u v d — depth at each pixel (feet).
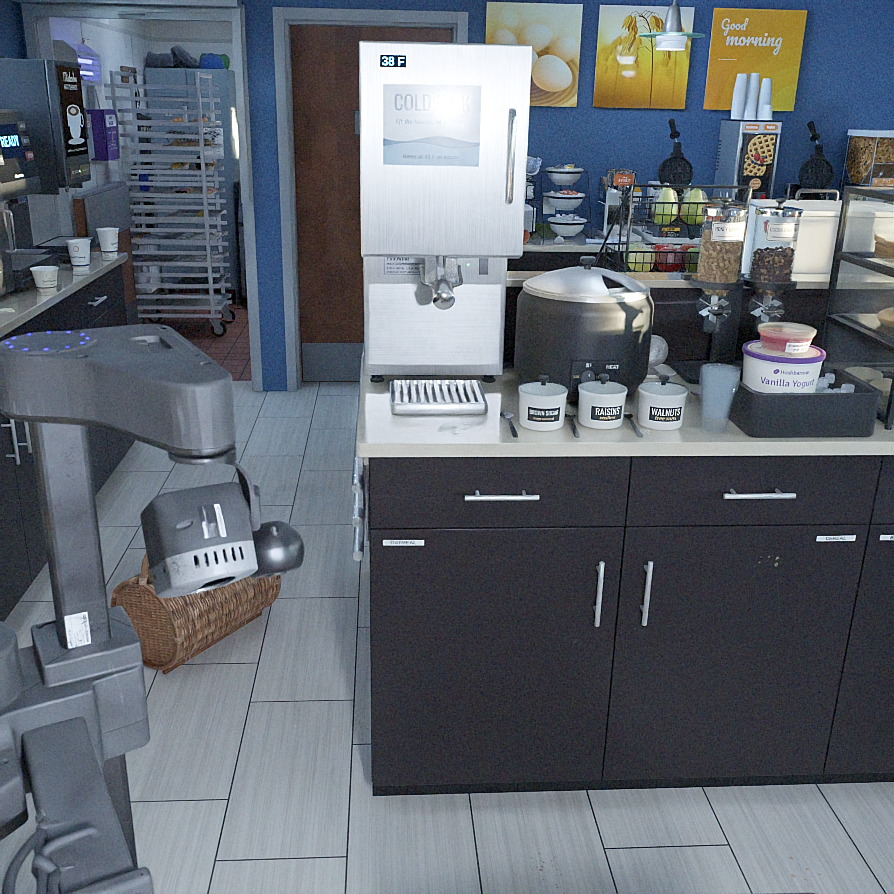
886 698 7.137
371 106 5.974
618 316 6.645
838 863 6.940
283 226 16.887
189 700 8.674
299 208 17.337
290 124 16.466
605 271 6.961
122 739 2.565
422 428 6.404
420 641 6.720
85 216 17.644
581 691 6.948
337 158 17.080
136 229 21.030
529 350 6.934
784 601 6.792
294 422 16.241
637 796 7.575
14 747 2.320
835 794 7.641
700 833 7.201
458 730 6.998
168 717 8.429
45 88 11.679
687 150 16.917
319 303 17.954
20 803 2.234
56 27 17.273
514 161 6.019
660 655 6.883
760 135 15.713
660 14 16.039
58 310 10.835
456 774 7.132
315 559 11.393
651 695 6.997
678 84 16.443
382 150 6.068
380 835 7.119
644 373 7.018
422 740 7.009
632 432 6.407
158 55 23.397
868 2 16.261
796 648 6.935
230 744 8.092
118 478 13.703
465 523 6.427
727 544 6.606
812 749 7.258
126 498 13.024
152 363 2.125
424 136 6.053
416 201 6.190
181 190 21.422
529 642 6.778
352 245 17.623
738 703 7.070
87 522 2.412
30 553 9.947
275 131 16.382
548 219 15.681
